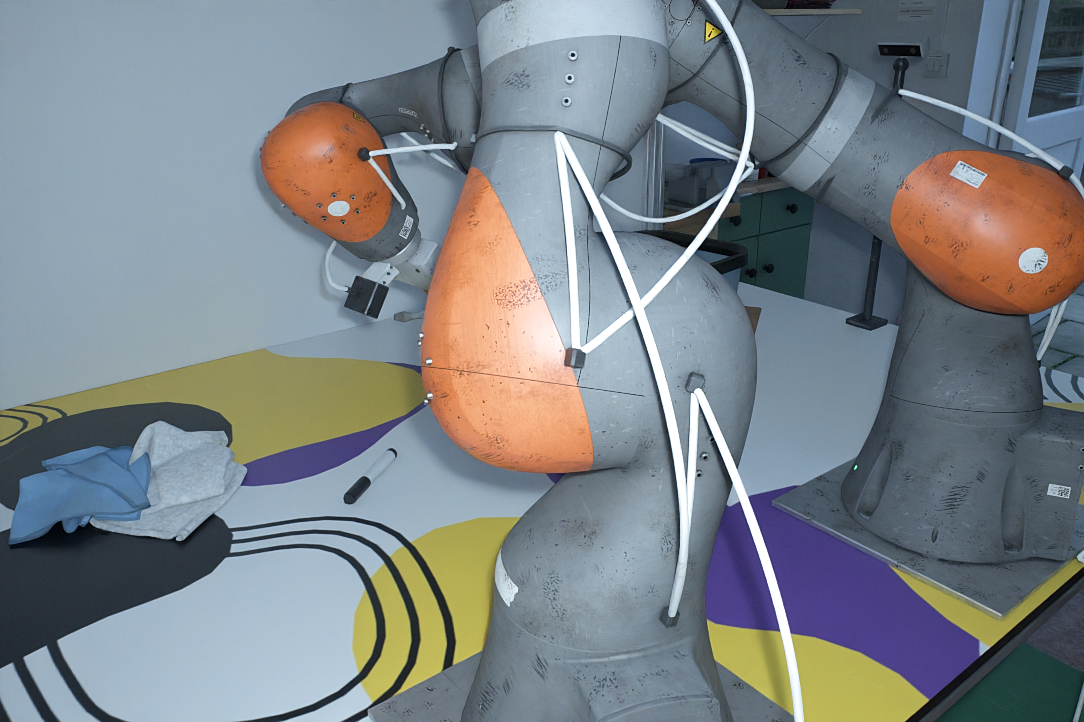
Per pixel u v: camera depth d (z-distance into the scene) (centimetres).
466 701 76.9
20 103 132.2
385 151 90.8
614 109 56.4
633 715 58.2
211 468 117.1
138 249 148.8
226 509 113.0
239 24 148.5
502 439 56.2
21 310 140.4
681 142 315.3
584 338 54.1
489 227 55.7
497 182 56.2
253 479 120.3
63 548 105.1
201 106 148.5
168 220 150.4
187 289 155.9
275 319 167.9
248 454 127.2
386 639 89.0
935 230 87.2
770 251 300.3
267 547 104.7
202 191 152.6
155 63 142.2
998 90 319.2
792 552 102.4
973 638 88.0
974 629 89.3
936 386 97.7
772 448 127.0
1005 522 99.8
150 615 93.0
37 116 134.1
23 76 131.5
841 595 94.8
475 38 177.4
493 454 57.6
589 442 56.4
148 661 86.3
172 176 148.8
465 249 56.3
